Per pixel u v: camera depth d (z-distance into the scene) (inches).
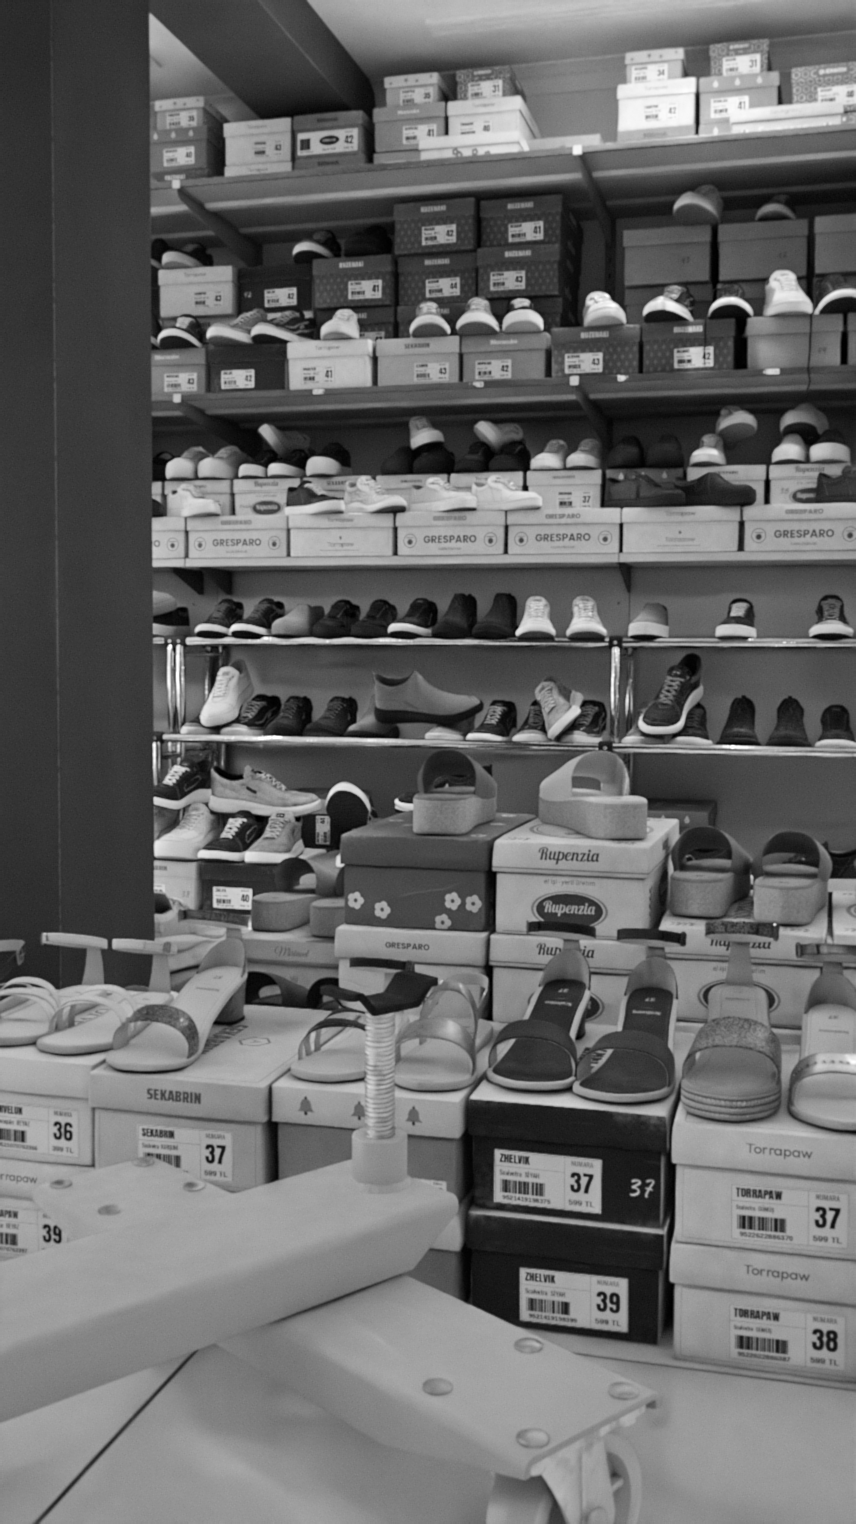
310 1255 41.34
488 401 162.68
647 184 161.98
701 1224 50.75
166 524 161.66
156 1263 40.06
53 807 75.20
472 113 164.83
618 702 147.02
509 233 164.06
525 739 145.16
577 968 63.11
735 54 157.68
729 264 157.16
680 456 152.70
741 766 156.02
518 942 67.47
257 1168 55.14
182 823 143.47
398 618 164.99
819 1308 49.87
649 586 157.40
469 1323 40.83
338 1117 54.33
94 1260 40.23
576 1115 52.55
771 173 158.05
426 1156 53.68
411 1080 54.11
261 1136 55.08
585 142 161.89
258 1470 44.19
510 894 68.00
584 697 159.99
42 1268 39.69
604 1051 60.08
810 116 149.37
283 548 158.51
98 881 79.30
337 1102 54.27
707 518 146.37
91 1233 48.29
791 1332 50.15
